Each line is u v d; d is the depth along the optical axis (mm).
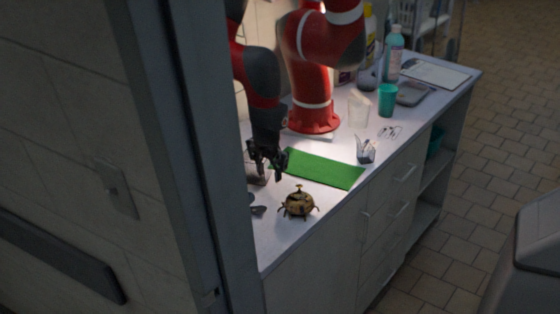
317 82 1515
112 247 1034
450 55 2978
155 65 609
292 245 1241
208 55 677
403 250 2319
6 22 695
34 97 792
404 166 1769
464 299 2398
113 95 678
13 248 1414
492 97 4123
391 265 2241
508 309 1855
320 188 1421
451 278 2497
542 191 3145
